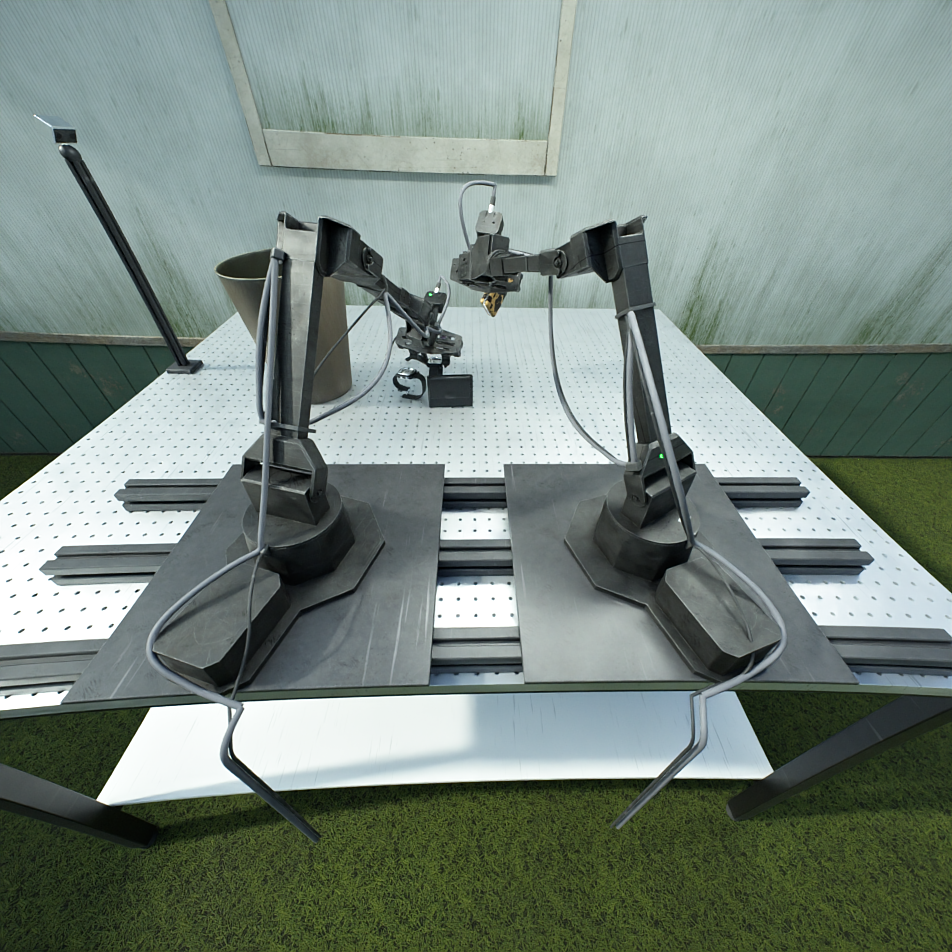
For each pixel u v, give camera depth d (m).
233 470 0.729
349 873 0.990
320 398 0.975
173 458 0.821
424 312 0.749
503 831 1.044
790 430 2.096
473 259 0.705
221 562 0.582
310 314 0.482
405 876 0.986
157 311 0.996
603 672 0.477
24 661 0.495
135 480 0.714
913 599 0.617
